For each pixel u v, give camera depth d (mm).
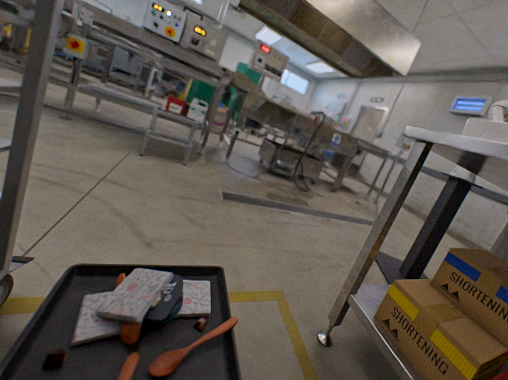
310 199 2539
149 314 474
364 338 935
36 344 404
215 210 1461
